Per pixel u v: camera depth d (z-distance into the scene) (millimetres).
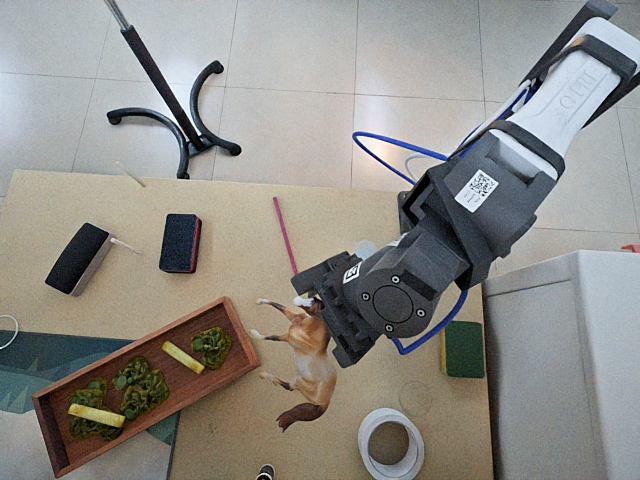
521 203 266
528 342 556
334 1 1786
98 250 664
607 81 311
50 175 732
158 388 579
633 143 1597
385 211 720
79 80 1652
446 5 1786
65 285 637
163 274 682
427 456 607
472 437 615
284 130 1597
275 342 652
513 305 604
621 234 1487
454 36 1738
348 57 1701
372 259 349
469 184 271
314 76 1672
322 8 1774
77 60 1679
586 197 1528
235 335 619
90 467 595
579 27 349
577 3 1796
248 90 1648
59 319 659
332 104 1634
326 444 610
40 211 712
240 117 1612
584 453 433
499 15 1773
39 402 564
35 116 1601
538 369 528
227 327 622
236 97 1638
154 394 584
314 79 1668
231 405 624
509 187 270
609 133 1609
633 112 1638
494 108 1637
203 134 1541
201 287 676
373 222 713
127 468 595
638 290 442
